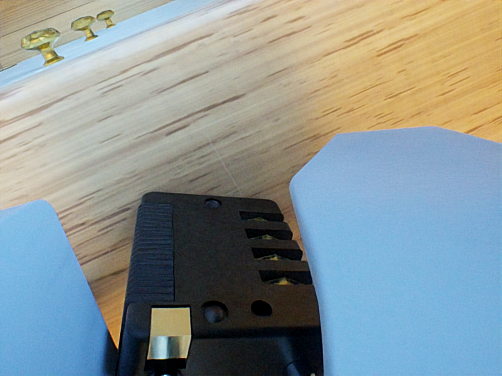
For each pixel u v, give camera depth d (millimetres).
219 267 81
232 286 76
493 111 127
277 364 70
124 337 63
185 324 65
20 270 54
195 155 107
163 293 71
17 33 852
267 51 103
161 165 106
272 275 84
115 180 104
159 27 99
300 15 103
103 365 68
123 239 109
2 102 92
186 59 99
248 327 67
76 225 105
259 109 108
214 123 106
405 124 120
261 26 101
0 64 861
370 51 110
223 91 104
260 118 109
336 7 104
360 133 55
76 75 94
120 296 114
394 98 117
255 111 108
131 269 76
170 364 65
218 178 111
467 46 117
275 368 70
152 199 101
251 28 101
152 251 81
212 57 101
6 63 864
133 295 69
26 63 599
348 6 105
